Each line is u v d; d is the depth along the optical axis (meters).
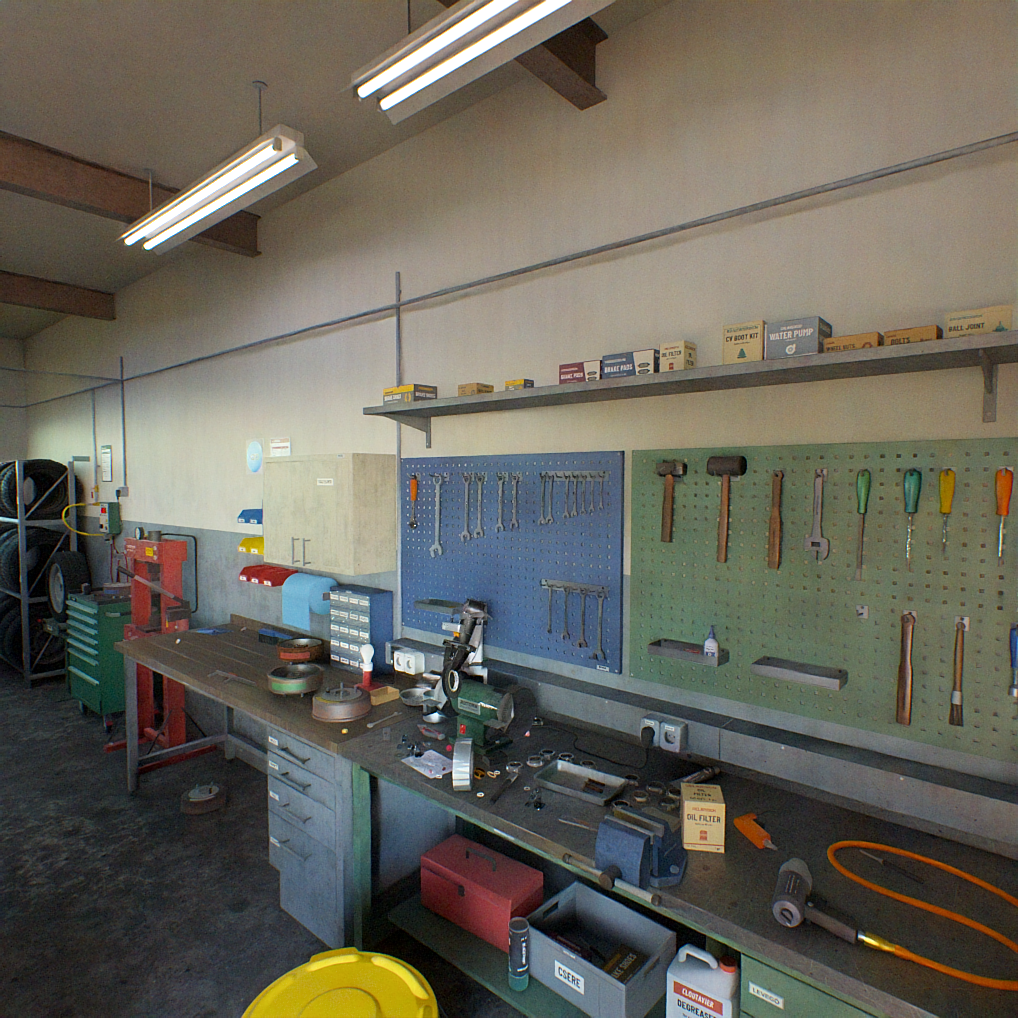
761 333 1.773
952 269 1.651
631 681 2.309
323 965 1.680
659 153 2.164
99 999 2.286
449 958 2.187
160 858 3.139
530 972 2.093
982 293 1.613
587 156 2.348
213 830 3.391
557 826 1.747
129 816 3.530
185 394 4.595
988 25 1.586
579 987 1.957
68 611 4.951
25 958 2.481
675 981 1.797
